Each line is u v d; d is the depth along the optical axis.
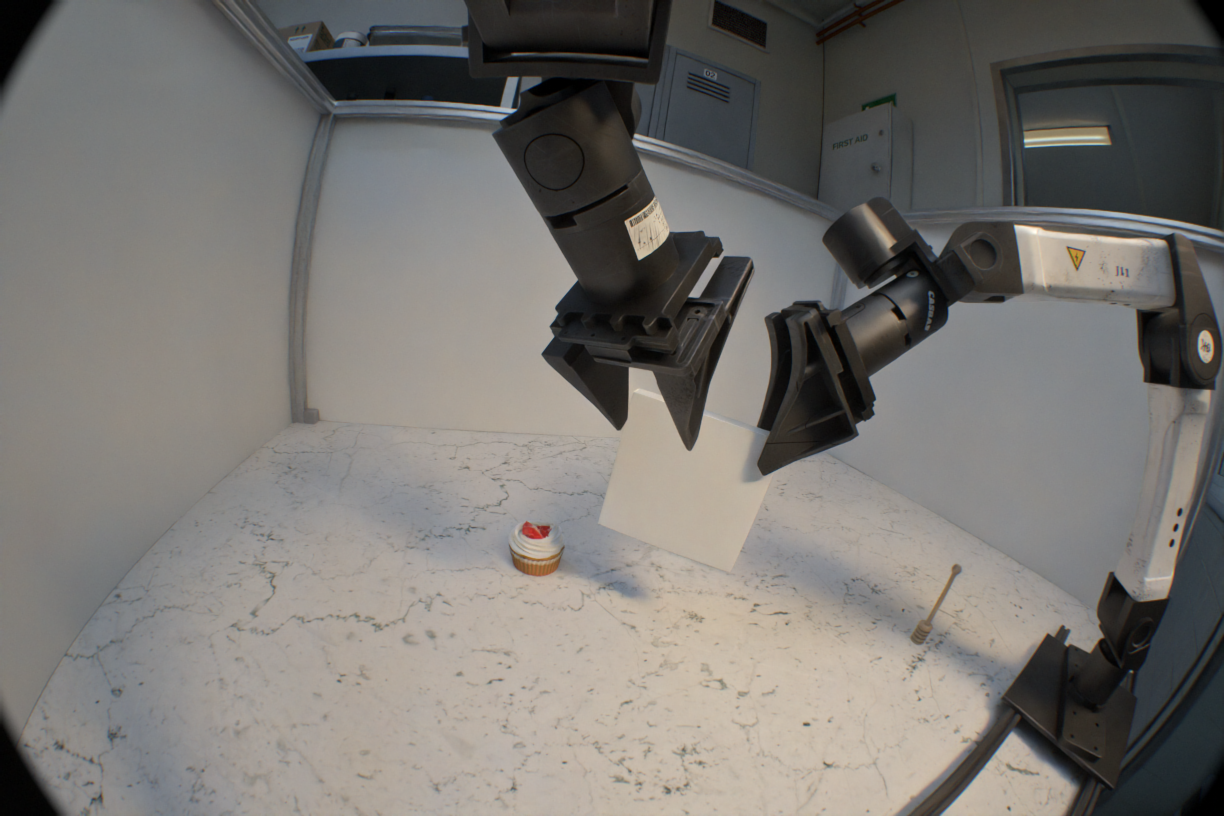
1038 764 0.124
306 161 0.537
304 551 0.351
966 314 0.660
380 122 0.596
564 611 0.376
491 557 0.441
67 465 0.107
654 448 0.328
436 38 0.717
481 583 0.392
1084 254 0.158
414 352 0.758
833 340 0.279
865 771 0.193
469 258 0.743
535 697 0.266
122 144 0.109
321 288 0.656
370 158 0.614
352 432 0.702
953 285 0.225
